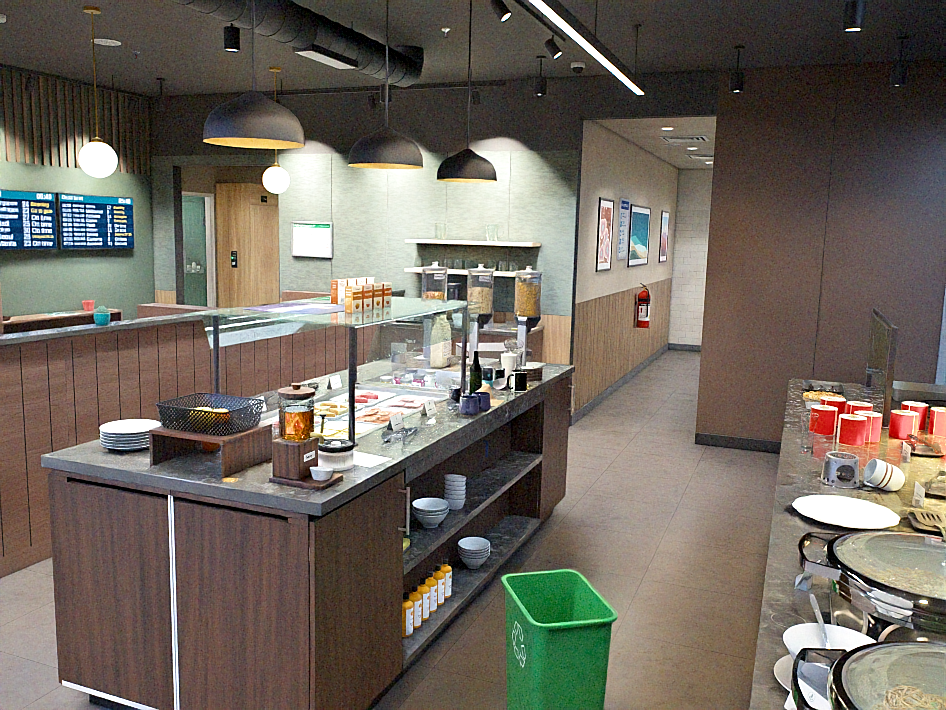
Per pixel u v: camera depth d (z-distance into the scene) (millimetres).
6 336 3881
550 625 2520
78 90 7633
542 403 4443
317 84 7466
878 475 2541
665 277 11699
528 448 4505
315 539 2364
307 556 2374
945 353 5998
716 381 6651
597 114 6741
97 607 2725
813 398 4026
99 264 8019
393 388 4029
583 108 6778
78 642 2781
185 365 4966
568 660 2574
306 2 4757
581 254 7194
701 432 6748
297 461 2471
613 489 5508
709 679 3168
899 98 5915
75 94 7582
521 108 6976
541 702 2580
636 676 3176
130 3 4876
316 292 7898
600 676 2616
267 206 9949
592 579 4060
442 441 3111
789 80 6171
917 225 5973
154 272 8703
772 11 4697
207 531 2505
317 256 7900
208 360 5157
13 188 7089
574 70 6243
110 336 4407
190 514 2522
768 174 6308
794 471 2772
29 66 6950
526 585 2901
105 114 7920
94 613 2734
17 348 3887
